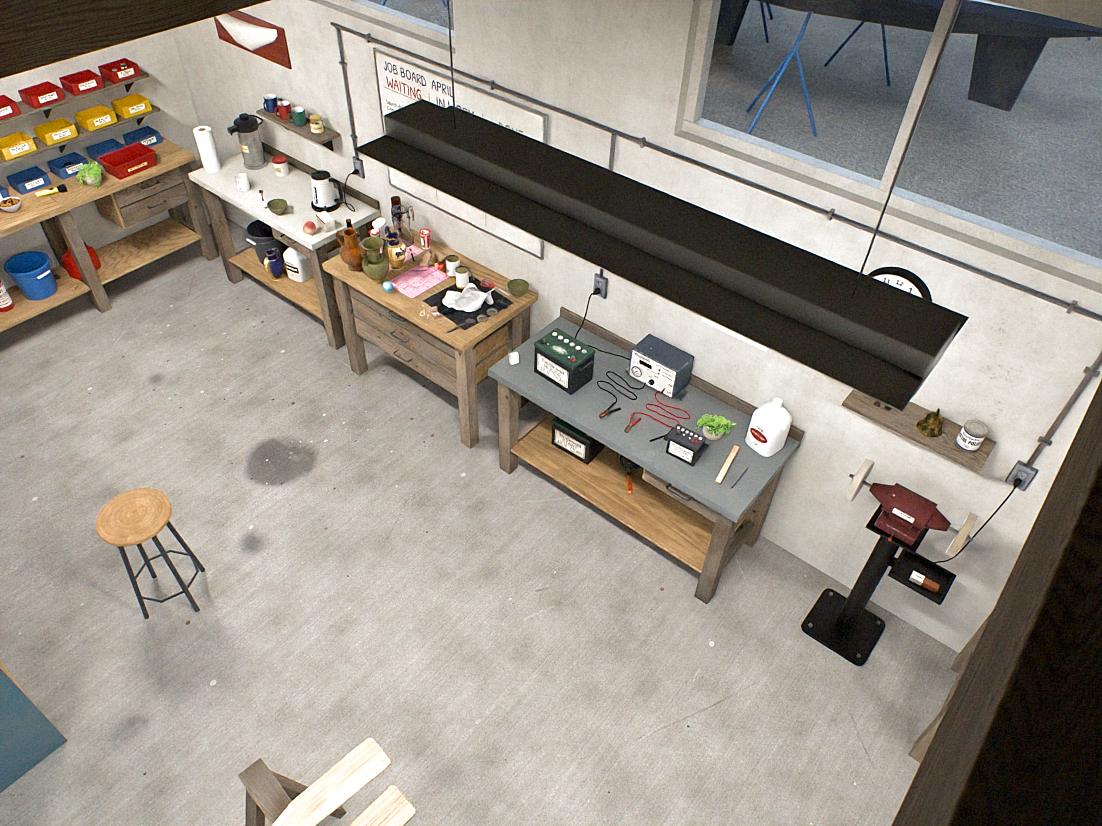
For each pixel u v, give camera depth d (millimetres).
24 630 3908
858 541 4013
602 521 4498
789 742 3633
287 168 5385
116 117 5462
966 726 467
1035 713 414
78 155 5432
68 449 4756
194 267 6112
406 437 4912
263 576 4172
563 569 4262
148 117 5755
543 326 4709
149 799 3371
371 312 4760
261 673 3790
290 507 4499
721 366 3971
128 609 4009
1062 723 410
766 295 1339
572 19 3440
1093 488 526
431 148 1687
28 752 3385
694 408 4024
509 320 4695
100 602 4032
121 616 3980
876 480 3730
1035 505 3269
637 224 1446
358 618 4014
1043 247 2786
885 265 3127
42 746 3432
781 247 1407
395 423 4995
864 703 3777
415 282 4607
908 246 3003
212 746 3538
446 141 1653
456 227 4733
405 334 4643
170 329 5577
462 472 4725
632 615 4076
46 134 5101
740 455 3804
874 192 3060
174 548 4278
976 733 428
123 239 5965
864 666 3913
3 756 3288
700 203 3528
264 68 5121
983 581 3646
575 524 4478
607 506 4296
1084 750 400
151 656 3833
